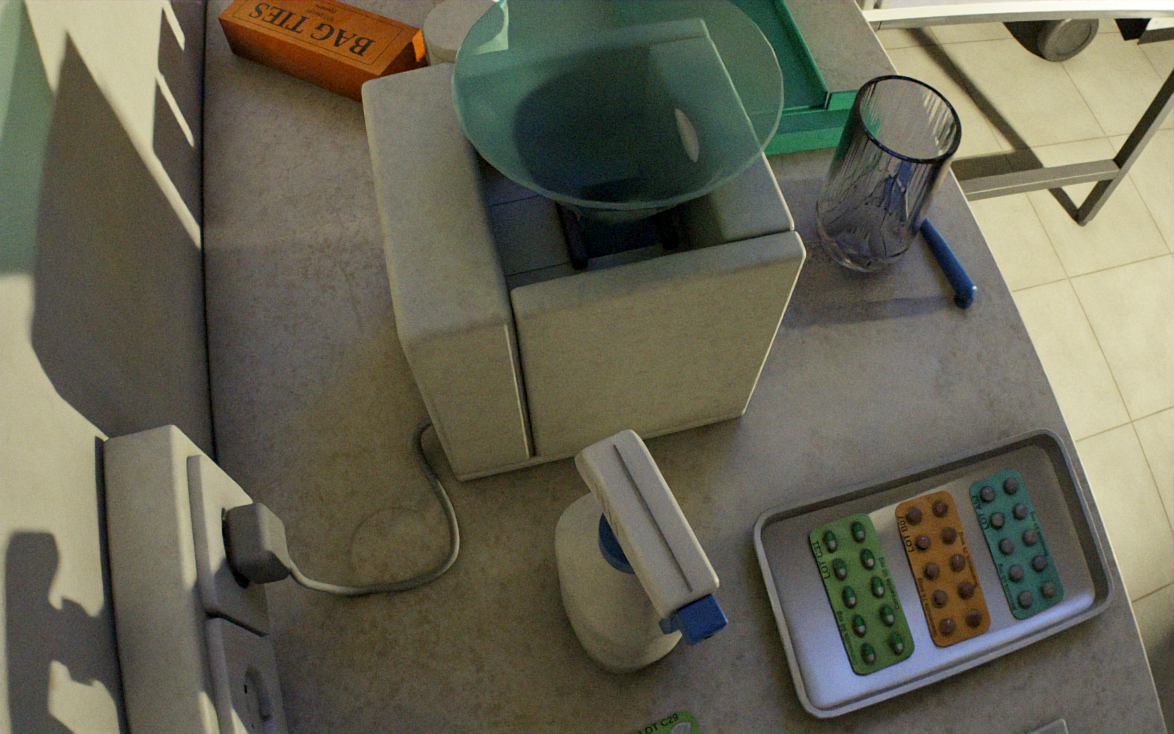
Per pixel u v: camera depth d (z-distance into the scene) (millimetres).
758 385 641
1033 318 1666
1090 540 567
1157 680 1358
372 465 623
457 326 424
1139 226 1758
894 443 621
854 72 763
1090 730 528
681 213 516
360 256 692
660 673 561
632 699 555
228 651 409
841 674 554
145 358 532
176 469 429
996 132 1860
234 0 753
